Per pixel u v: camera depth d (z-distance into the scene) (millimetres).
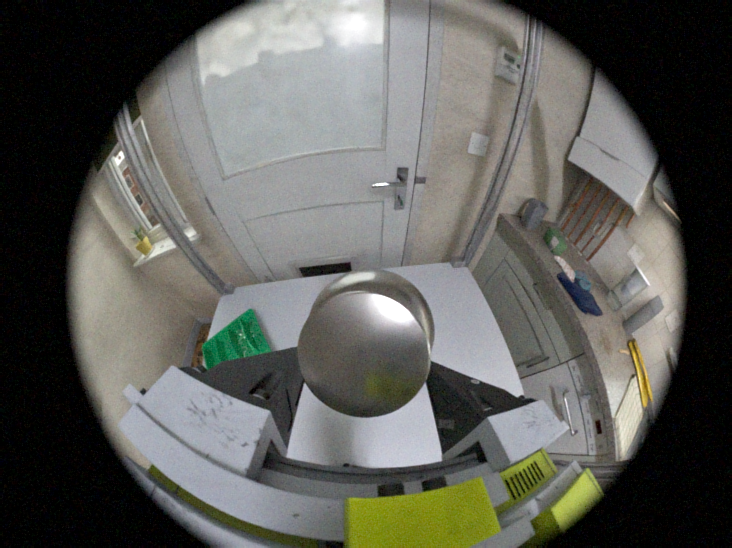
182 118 181
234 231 617
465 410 58
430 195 640
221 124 282
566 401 332
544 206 573
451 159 515
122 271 377
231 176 433
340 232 751
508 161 328
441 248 895
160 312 727
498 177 381
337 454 308
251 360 60
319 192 576
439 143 466
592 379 260
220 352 416
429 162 526
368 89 320
